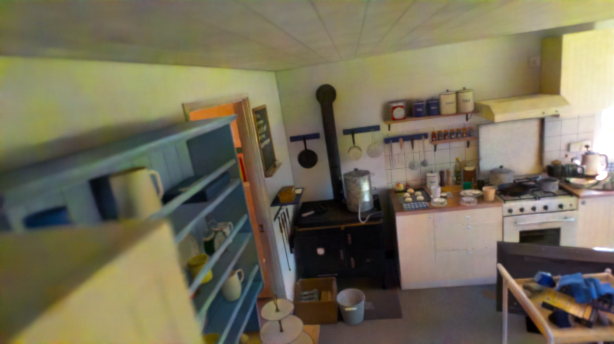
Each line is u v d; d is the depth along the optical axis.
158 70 1.322
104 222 0.947
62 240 0.395
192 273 1.156
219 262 1.300
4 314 0.255
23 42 0.638
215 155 1.456
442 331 2.665
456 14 1.187
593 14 2.110
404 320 2.845
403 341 2.626
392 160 3.492
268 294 3.352
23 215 0.722
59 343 0.256
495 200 2.903
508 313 2.742
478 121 3.303
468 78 3.202
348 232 3.105
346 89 3.348
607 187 2.738
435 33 1.826
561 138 3.258
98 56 0.926
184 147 1.432
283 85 3.401
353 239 3.120
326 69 3.314
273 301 1.449
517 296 1.814
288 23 0.877
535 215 2.837
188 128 1.080
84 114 0.933
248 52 1.393
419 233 3.004
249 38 1.027
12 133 0.729
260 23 0.820
